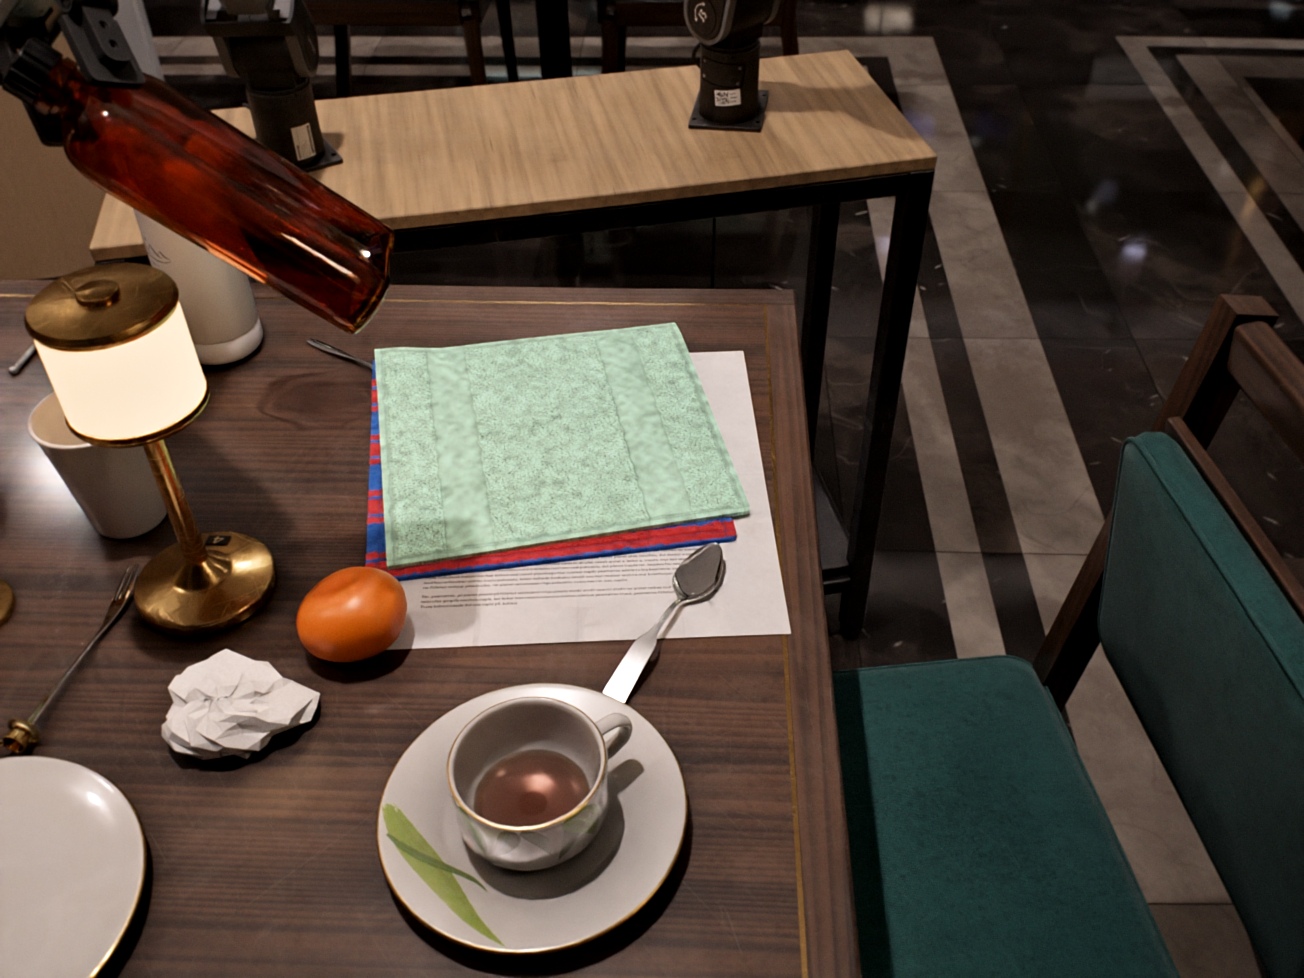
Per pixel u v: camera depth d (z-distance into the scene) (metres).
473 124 1.335
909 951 0.906
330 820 0.695
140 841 0.667
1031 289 2.478
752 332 1.068
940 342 2.341
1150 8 3.665
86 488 0.830
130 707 0.759
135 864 0.657
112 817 0.683
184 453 0.950
